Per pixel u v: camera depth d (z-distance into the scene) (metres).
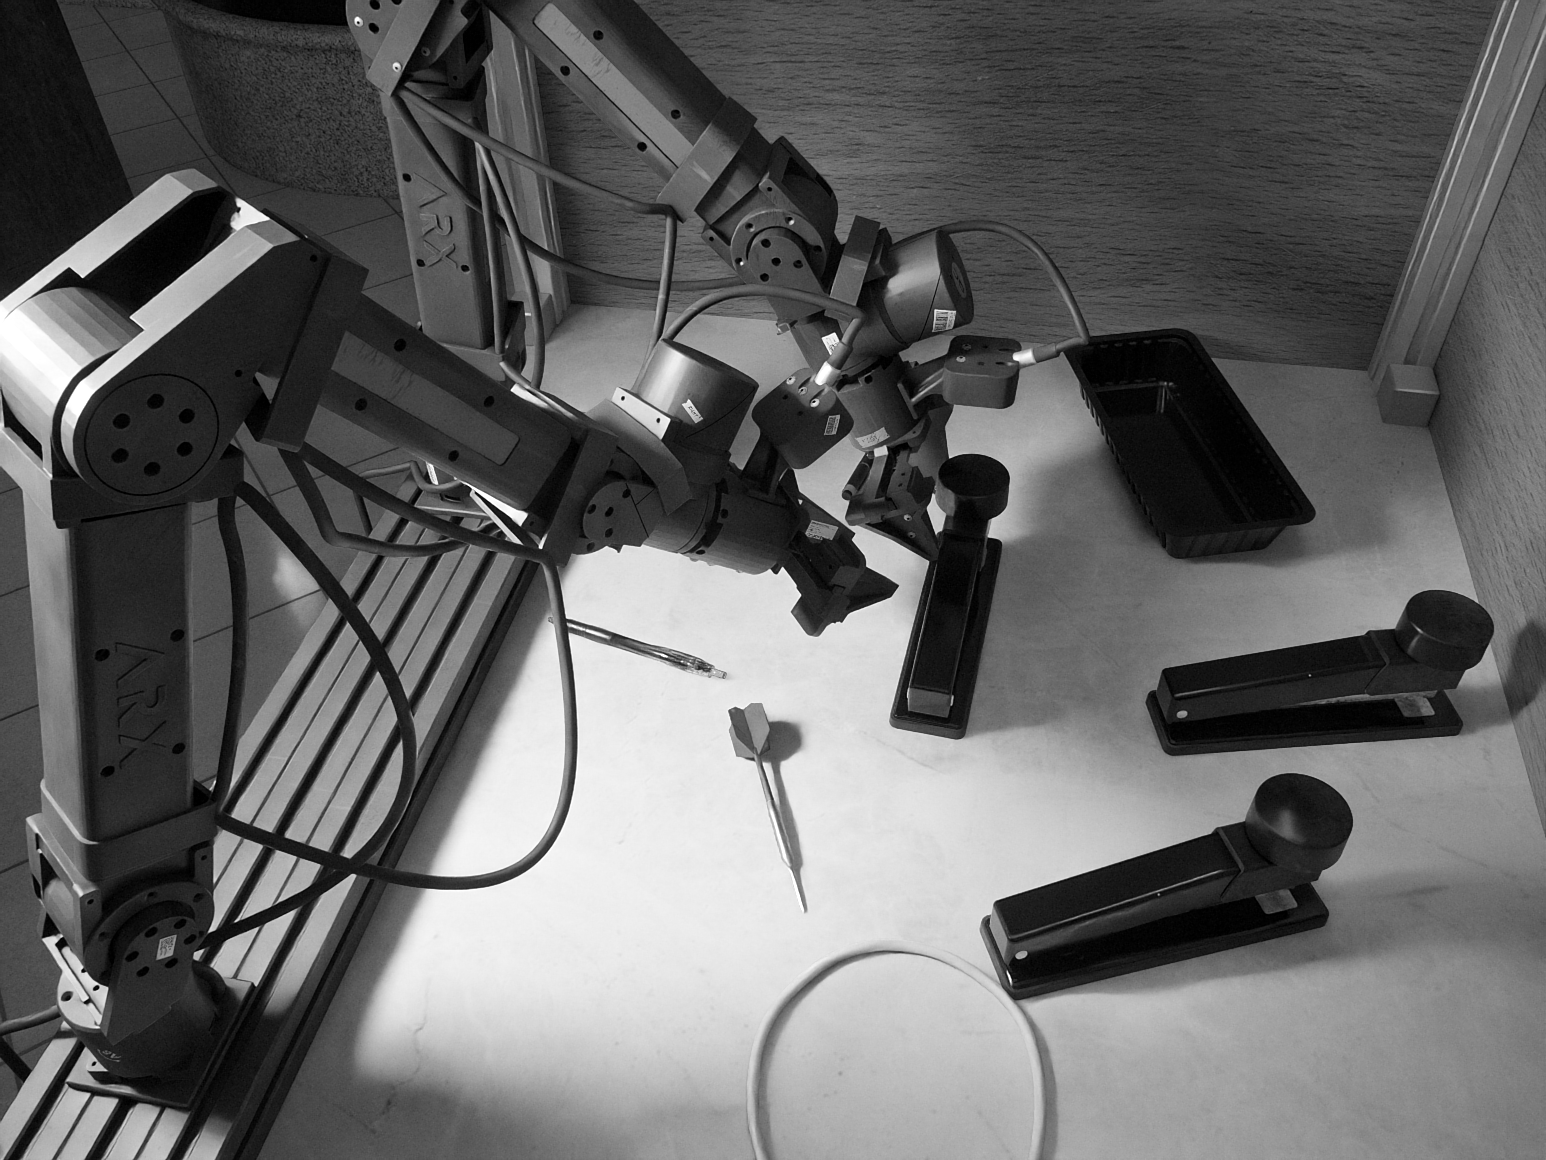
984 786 0.833
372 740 0.824
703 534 0.750
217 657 2.099
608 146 1.153
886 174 1.118
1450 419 1.043
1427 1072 0.688
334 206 3.226
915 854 0.797
